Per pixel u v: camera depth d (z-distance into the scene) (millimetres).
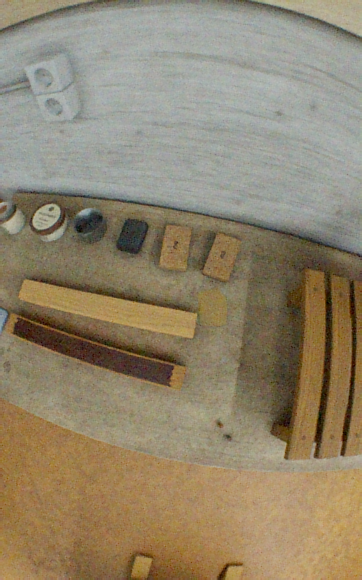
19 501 912
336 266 572
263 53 230
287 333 512
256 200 538
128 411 455
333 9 116
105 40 243
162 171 521
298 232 600
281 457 413
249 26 195
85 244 591
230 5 170
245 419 448
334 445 339
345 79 218
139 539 875
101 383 475
